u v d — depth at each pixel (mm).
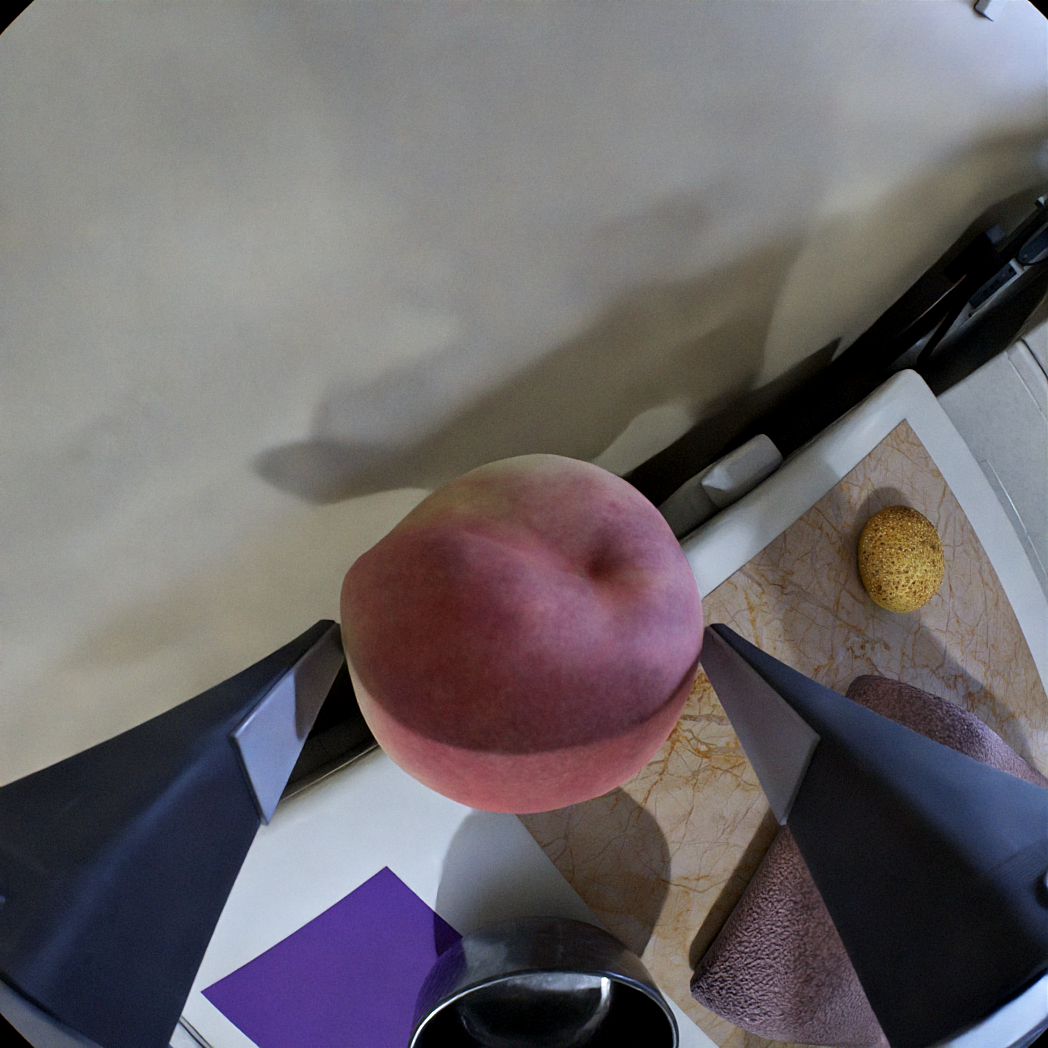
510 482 96
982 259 539
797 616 271
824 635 269
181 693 203
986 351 393
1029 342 280
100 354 52
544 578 81
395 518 189
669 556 93
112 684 141
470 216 77
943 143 141
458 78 50
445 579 78
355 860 218
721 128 85
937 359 835
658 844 231
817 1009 145
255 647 217
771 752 69
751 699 78
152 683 167
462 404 141
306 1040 176
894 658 268
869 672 265
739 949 184
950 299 657
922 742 50
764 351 324
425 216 72
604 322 147
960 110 115
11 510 57
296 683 77
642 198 98
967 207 289
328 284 73
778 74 73
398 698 77
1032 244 1156
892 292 458
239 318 66
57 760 159
